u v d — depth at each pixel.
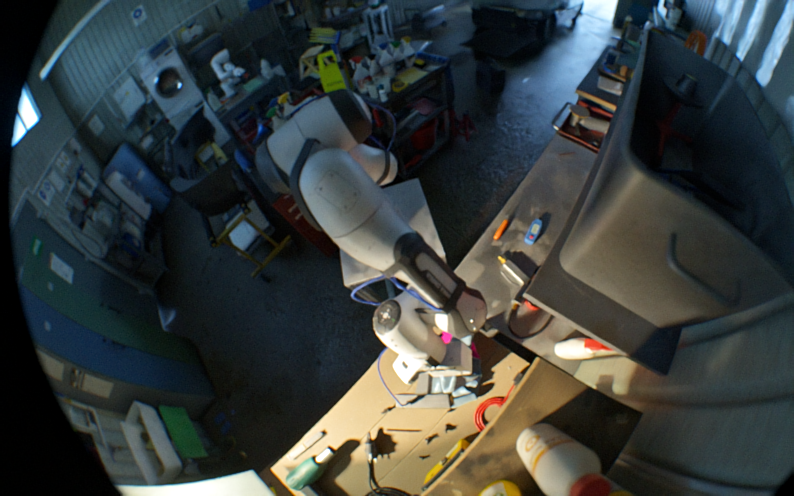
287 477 0.381
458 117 2.551
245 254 1.482
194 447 0.503
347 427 0.562
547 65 3.501
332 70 2.132
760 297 0.131
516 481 0.223
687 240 0.185
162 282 1.676
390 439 0.546
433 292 0.382
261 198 2.153
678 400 0.213
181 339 1.196
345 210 0.327
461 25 4.793
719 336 0.210
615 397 0.381
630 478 0.158
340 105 0.352
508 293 0.826
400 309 0.428
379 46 1.496
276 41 3.051
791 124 0.108
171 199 2.426
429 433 0.559
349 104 0.357
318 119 0.344
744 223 0.237
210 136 1.917
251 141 1.521
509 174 2.241
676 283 0.230
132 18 0.946
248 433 0.997
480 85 3.066
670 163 0.526
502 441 0.269
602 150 0.563
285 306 1.628
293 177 0.313
